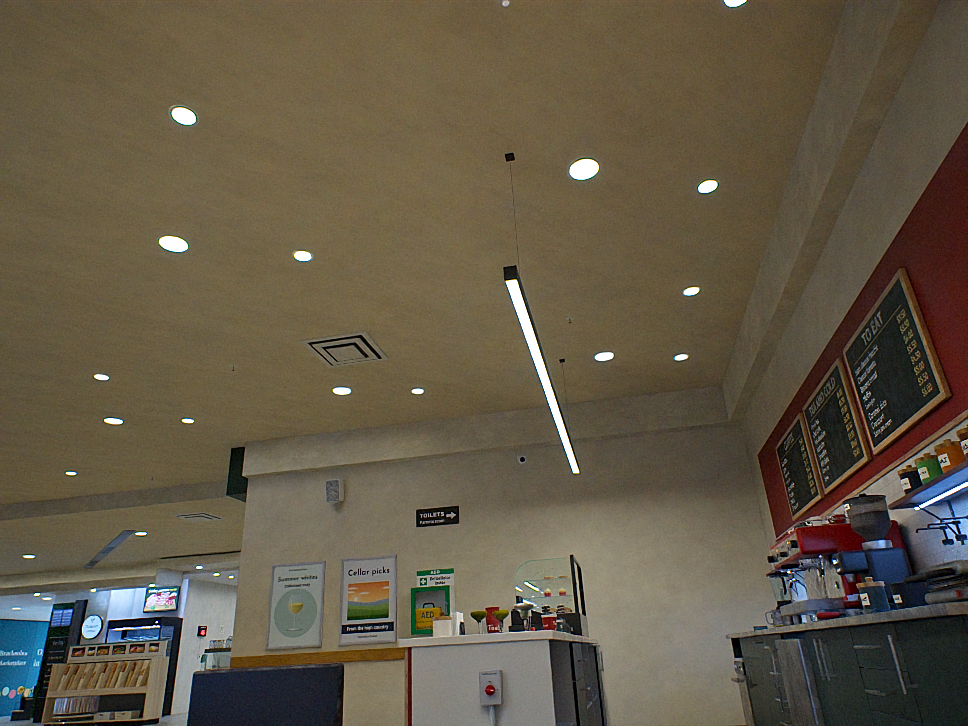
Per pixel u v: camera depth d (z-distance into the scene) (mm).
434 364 6178
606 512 6920
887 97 2832
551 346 5943
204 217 4007
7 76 3003
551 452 7303
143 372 6017
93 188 3719
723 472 6827
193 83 3090
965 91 2332
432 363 6154
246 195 3840
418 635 6835
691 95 3310
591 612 6568
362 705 6683
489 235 4326
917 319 2812
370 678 6769
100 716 12069
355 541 7380
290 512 7687
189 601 15527
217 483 9601
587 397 7186
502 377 6549
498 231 4290
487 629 3900
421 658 2801
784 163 3818
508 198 3985
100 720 11998
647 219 4251
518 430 7338
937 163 2572
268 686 1465
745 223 4346
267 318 5204
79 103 3164
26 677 18362
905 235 2869
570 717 3380
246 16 2787
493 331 5610
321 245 4335
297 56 2982
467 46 2978
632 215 4204
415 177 3770
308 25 2840
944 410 2736
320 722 1412
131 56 2938
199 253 4349
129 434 7547
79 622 14834
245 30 2847
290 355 5843
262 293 4853
